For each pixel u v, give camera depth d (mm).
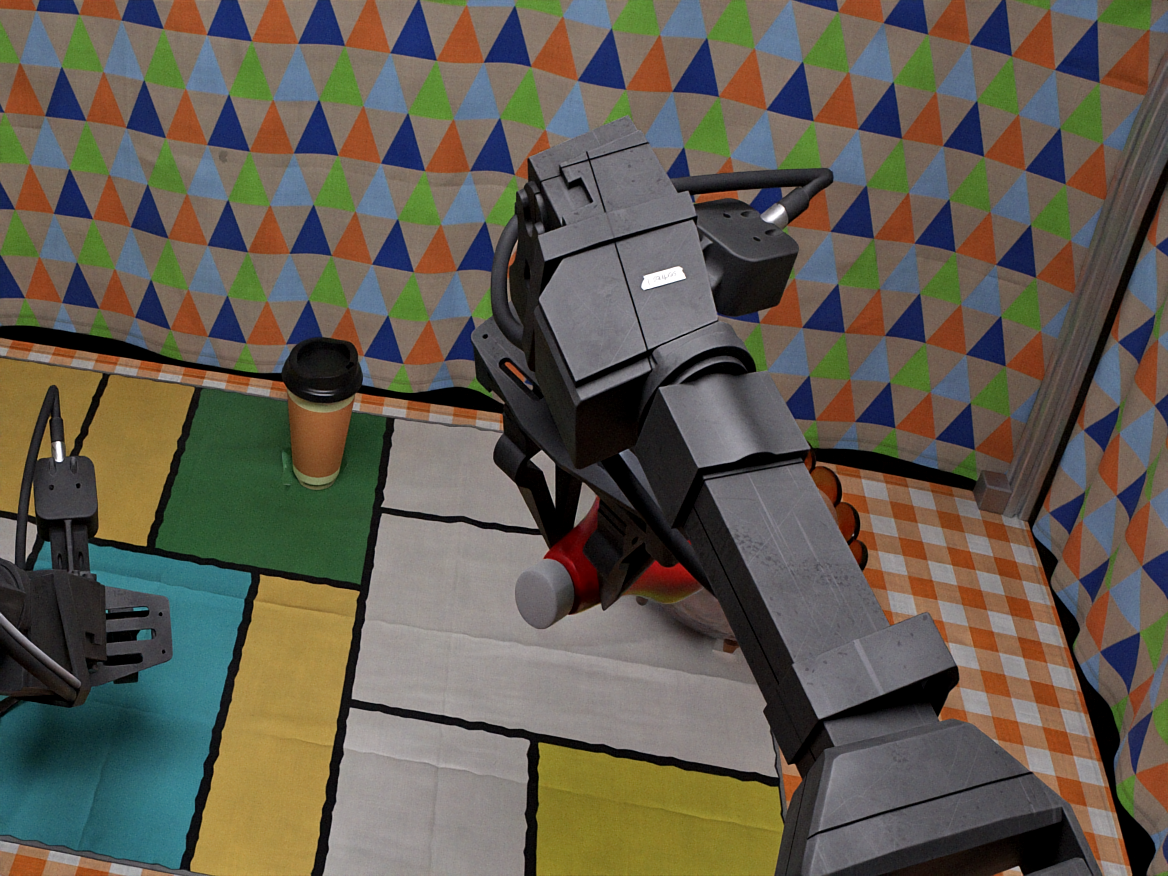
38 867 954
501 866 961
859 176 1114
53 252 1356
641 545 623
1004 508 1240
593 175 474
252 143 1214
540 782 1014
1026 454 1199
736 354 430
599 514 587
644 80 1103
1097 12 966
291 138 1209
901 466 1530
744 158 1132
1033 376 1188
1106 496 1089
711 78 1101
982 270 1147
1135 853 1838
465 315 1305
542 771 1022
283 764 1021
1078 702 1084
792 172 574
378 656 1101
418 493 1245
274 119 1197
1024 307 1153
